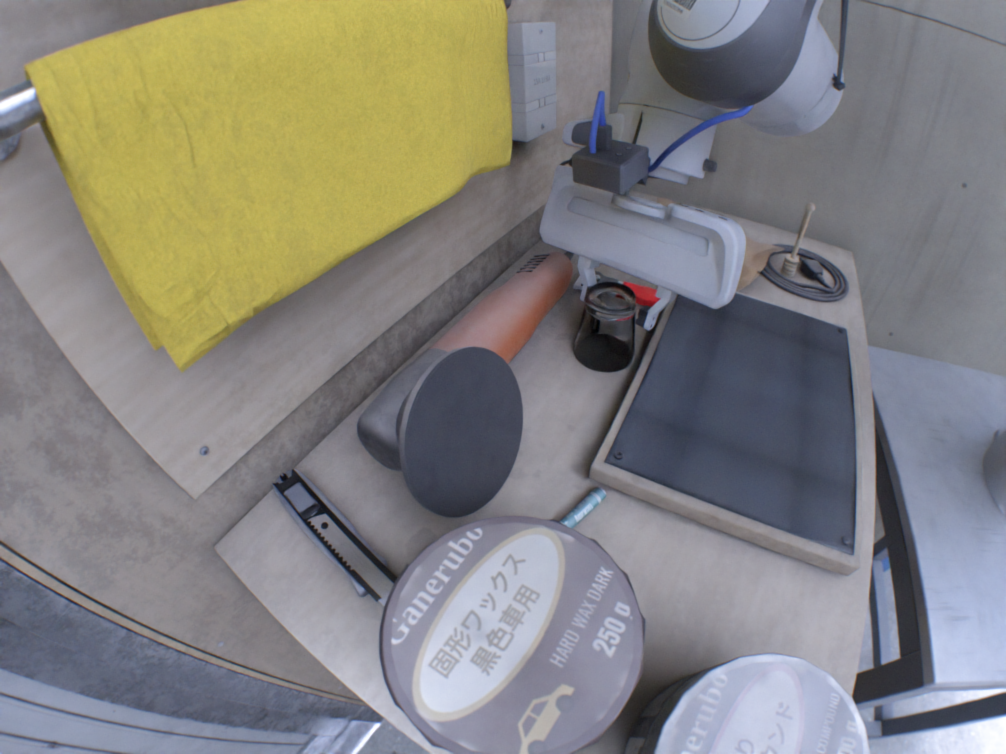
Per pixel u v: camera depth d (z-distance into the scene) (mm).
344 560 281
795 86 199
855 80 437
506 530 223
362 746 734
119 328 191
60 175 140
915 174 451
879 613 661
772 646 217
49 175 135
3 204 121
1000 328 458
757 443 312
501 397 325
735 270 319
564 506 317
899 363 466
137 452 229
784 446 306
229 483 303
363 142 213
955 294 492
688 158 312
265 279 191
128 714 296
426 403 267
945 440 365
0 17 87
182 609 282
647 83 301
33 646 200
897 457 364
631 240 373
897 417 402
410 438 258
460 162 285
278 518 317
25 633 195
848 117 473
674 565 272
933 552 278
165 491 253
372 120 211
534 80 391
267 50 147
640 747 160
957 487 319
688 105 292
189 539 279
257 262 185
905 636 256
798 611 231
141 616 247
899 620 274
